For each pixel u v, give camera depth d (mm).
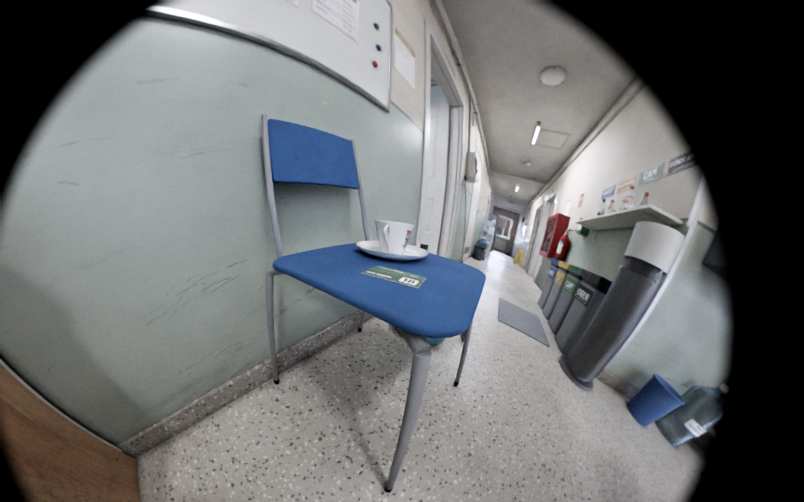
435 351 770
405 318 154
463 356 514
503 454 337
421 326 147
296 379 616
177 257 245
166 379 291
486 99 719
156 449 247
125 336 182
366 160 494
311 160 314
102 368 133
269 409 497
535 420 400
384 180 610
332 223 544
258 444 388
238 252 364
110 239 105
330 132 342
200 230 263
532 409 444
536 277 2472
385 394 582
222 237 313
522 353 736
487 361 703
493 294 1470
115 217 98
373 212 659
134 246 154
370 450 413
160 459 230
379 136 461
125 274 155
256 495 262
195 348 352
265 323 517
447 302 187
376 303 175
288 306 562
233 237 335
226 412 451
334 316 761
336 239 590
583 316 539
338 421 490
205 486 233
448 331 145
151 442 241
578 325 580
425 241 1867
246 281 415
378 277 238
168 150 116
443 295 203
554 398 453
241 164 250
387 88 314
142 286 196
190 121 109
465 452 376
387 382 626
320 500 284
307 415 499
